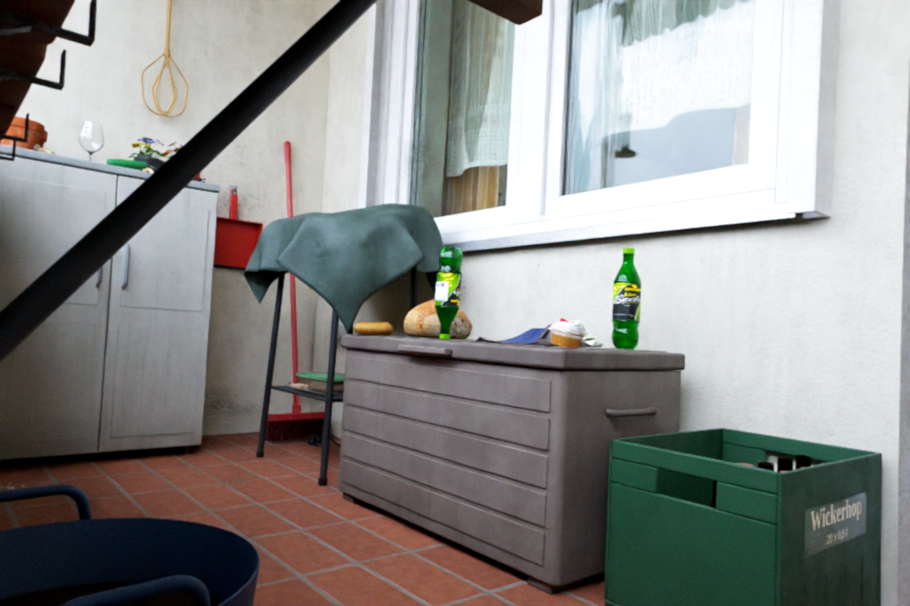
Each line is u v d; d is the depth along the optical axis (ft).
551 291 6.037
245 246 8.878
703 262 4.876
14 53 2.782
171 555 2.395
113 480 6.060
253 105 0.775
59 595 2.263
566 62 6.224
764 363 4.481
